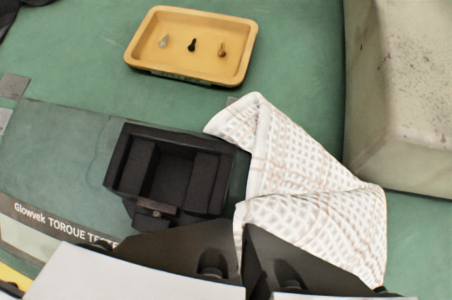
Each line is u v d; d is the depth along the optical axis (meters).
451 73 0.164
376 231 0.164
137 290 0.055
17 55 0.330
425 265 0.211
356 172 0.211
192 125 0.278
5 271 0.310
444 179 0.183
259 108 0.217
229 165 0.164
